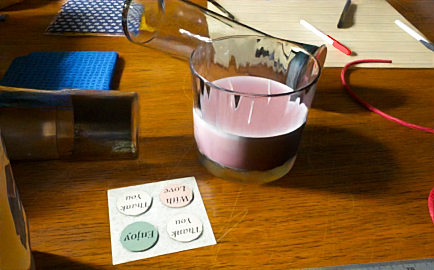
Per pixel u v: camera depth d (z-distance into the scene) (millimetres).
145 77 582
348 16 800
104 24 716
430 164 452
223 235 360
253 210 386
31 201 384
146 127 485
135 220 369
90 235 355
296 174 429
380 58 654
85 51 640
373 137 488
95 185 404
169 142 464
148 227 362
